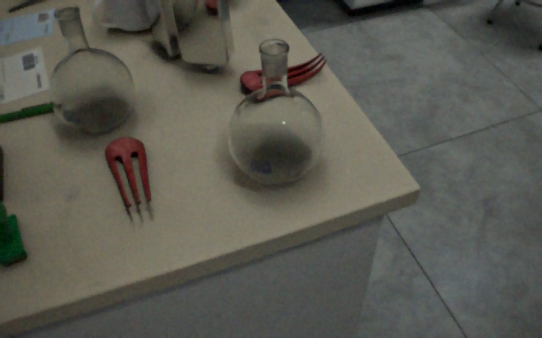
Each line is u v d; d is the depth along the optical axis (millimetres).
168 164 589
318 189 556
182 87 685
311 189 556
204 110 651
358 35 2186
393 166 575
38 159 602
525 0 2021
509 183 1592
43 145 619
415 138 1745
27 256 507
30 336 505
